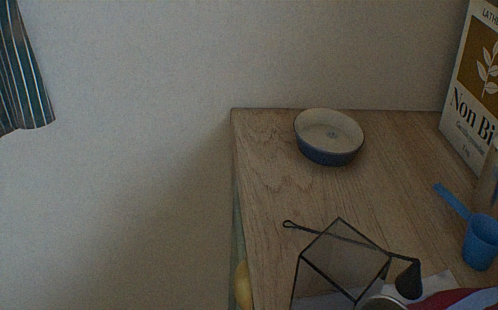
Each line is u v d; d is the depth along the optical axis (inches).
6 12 23.69
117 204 34.39
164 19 27.89
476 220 21.80
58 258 36.28
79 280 37.88
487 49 25.89
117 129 31.19
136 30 27.93
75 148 31.37
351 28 30.13
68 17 26.68
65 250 35.94
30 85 26.19
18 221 33.75
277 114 31.43
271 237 21.91
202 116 31.76
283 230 22.38
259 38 29.54
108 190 33.61
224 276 40.07
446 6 30.23
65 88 28.99
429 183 26.60
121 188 33.71
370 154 28.54
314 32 29.90
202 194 35.14
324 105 32.85
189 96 30.84
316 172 26.48
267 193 24.55
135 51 28.61
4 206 32.82
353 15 29.68
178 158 33.17
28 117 26.97
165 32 28.33
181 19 28.08
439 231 23.16
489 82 25.93
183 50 29.13
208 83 30.59
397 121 32.39
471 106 27.96
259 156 27.24
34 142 30.55
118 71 29.09
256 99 31.76
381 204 24.63
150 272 38.52
